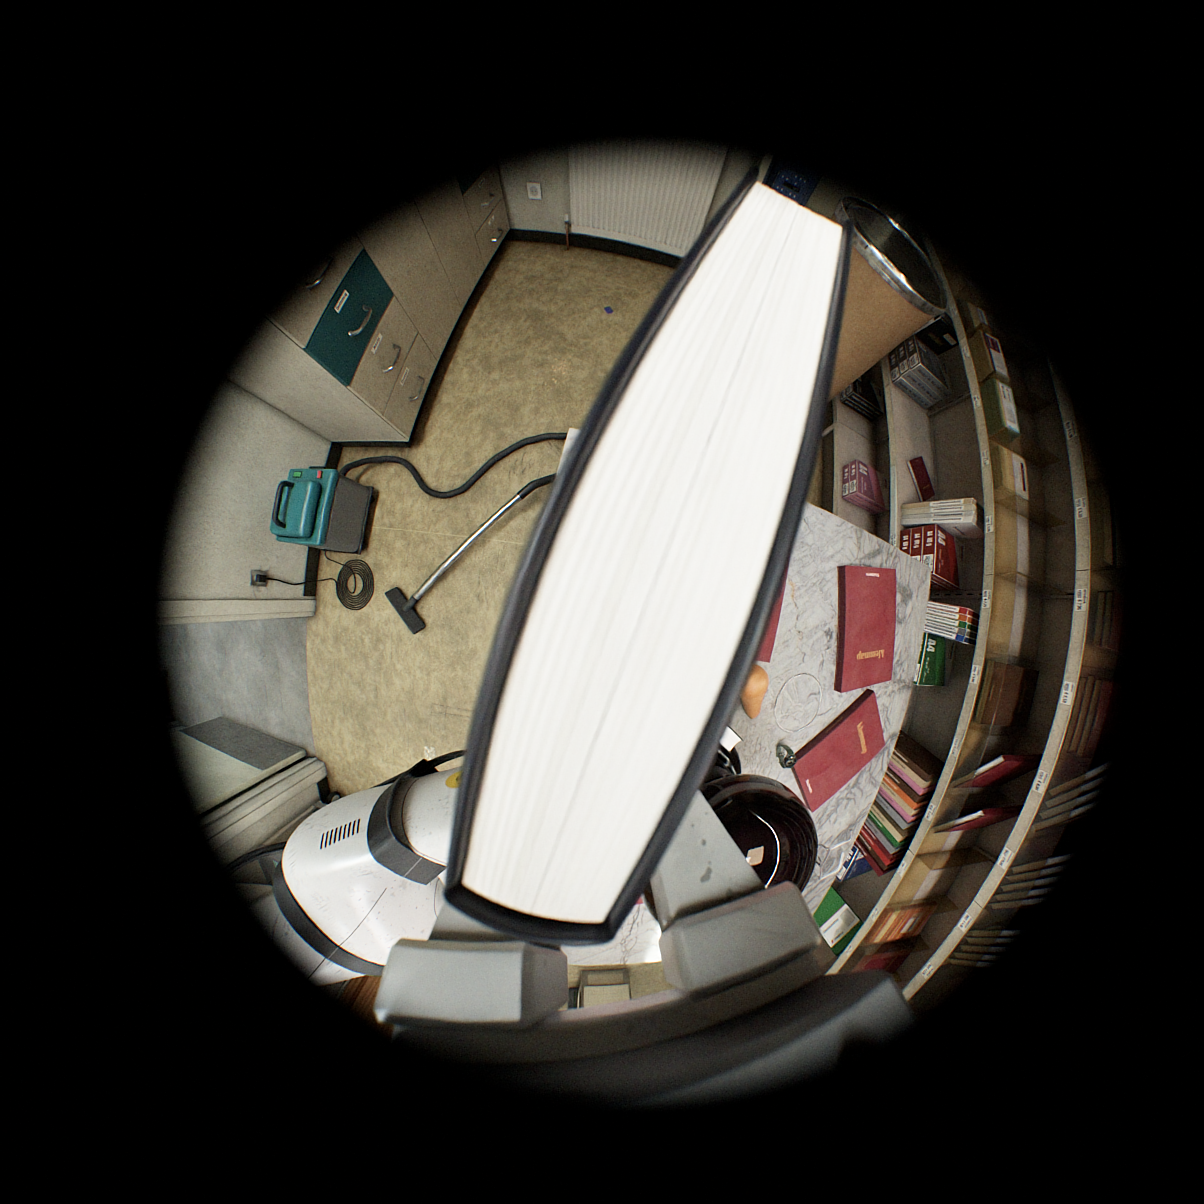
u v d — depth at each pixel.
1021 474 0.468
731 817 0.241
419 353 0.754
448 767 1.143
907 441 0.868
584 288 1.035
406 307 0.585
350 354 0.486
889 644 0.537
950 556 0.751
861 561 0.528
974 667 0.570
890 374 0.834
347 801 0.130
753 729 0.508
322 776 0.974
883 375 0.855
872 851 0.740
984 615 0.555
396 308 0.550
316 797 0.919
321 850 0.090
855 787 0.592
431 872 0.118
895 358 0.789
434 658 1.100
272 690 0.914
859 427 1.220
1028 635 0.516
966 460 0.752
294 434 0.646
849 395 1.113
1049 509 0.470
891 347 0.634
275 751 0.845
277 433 0.575
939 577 0.747
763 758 0.520
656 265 1.080
